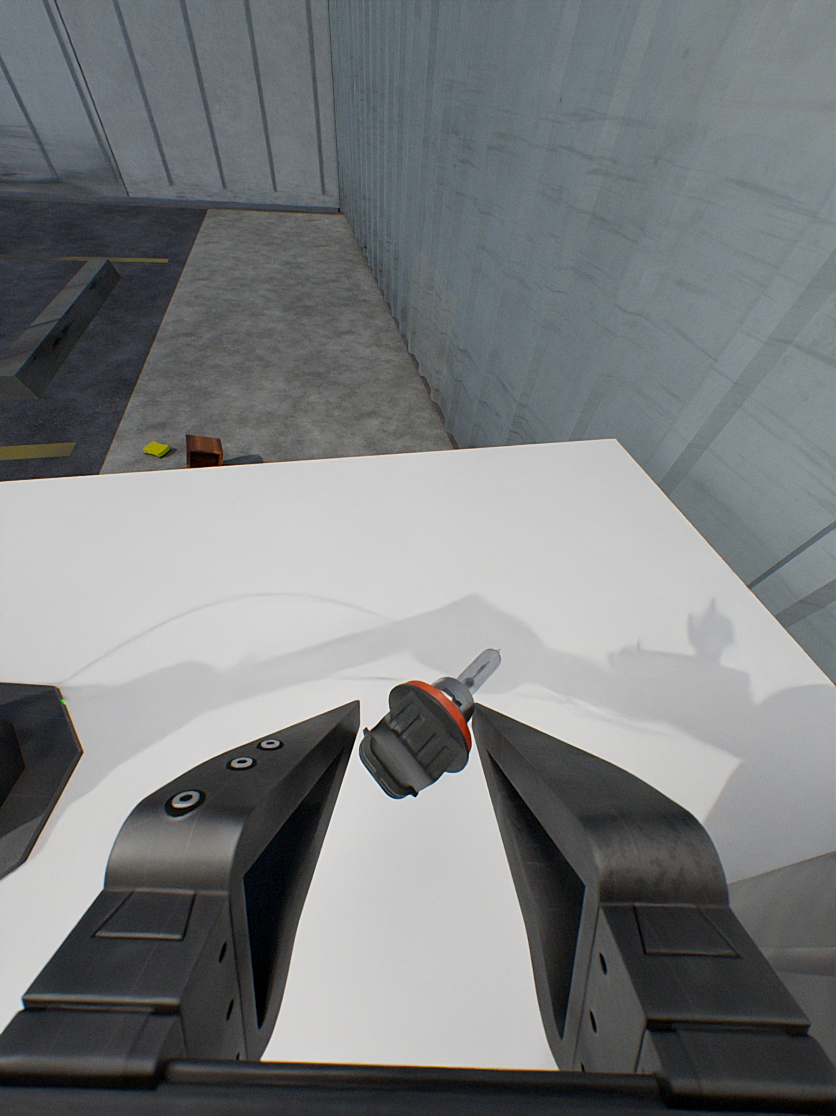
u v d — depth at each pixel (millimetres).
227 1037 58
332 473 669
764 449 605
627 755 417
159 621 473
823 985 153
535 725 429
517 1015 294
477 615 512
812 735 446
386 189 2612
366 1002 293
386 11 2196
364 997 294
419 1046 281
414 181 2101
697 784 404
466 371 1734
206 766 77
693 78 637
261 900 82
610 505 671
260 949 77
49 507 573
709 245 646
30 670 425
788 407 567
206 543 553
